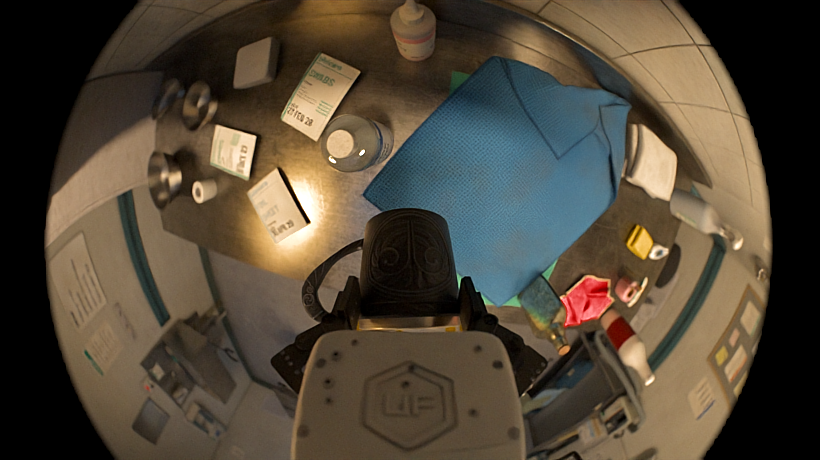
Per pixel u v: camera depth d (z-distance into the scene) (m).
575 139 0.325
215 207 0.456
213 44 0.256
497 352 0.097
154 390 0.751
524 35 0.232
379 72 0.320
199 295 1.610
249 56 0.267
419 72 0.316
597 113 0.292
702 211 0.201
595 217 0.389
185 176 0.420
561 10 0.133
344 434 0.062
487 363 0.092
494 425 0.065
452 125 0.349
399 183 0.404
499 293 0.487
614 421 0.824
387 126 0.363
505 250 0.441
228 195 0.439
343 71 0.307
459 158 0.373
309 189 0.423
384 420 0.069
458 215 0.419
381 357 0.095
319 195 0.427
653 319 1.037
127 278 0.695
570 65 0.257
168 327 1.137
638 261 0.423
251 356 2.393
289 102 0.334
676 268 0.762
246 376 2.474
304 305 0.194
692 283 0.686
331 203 0.432
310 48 0.296
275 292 1.775
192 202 0.454
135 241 0.767
